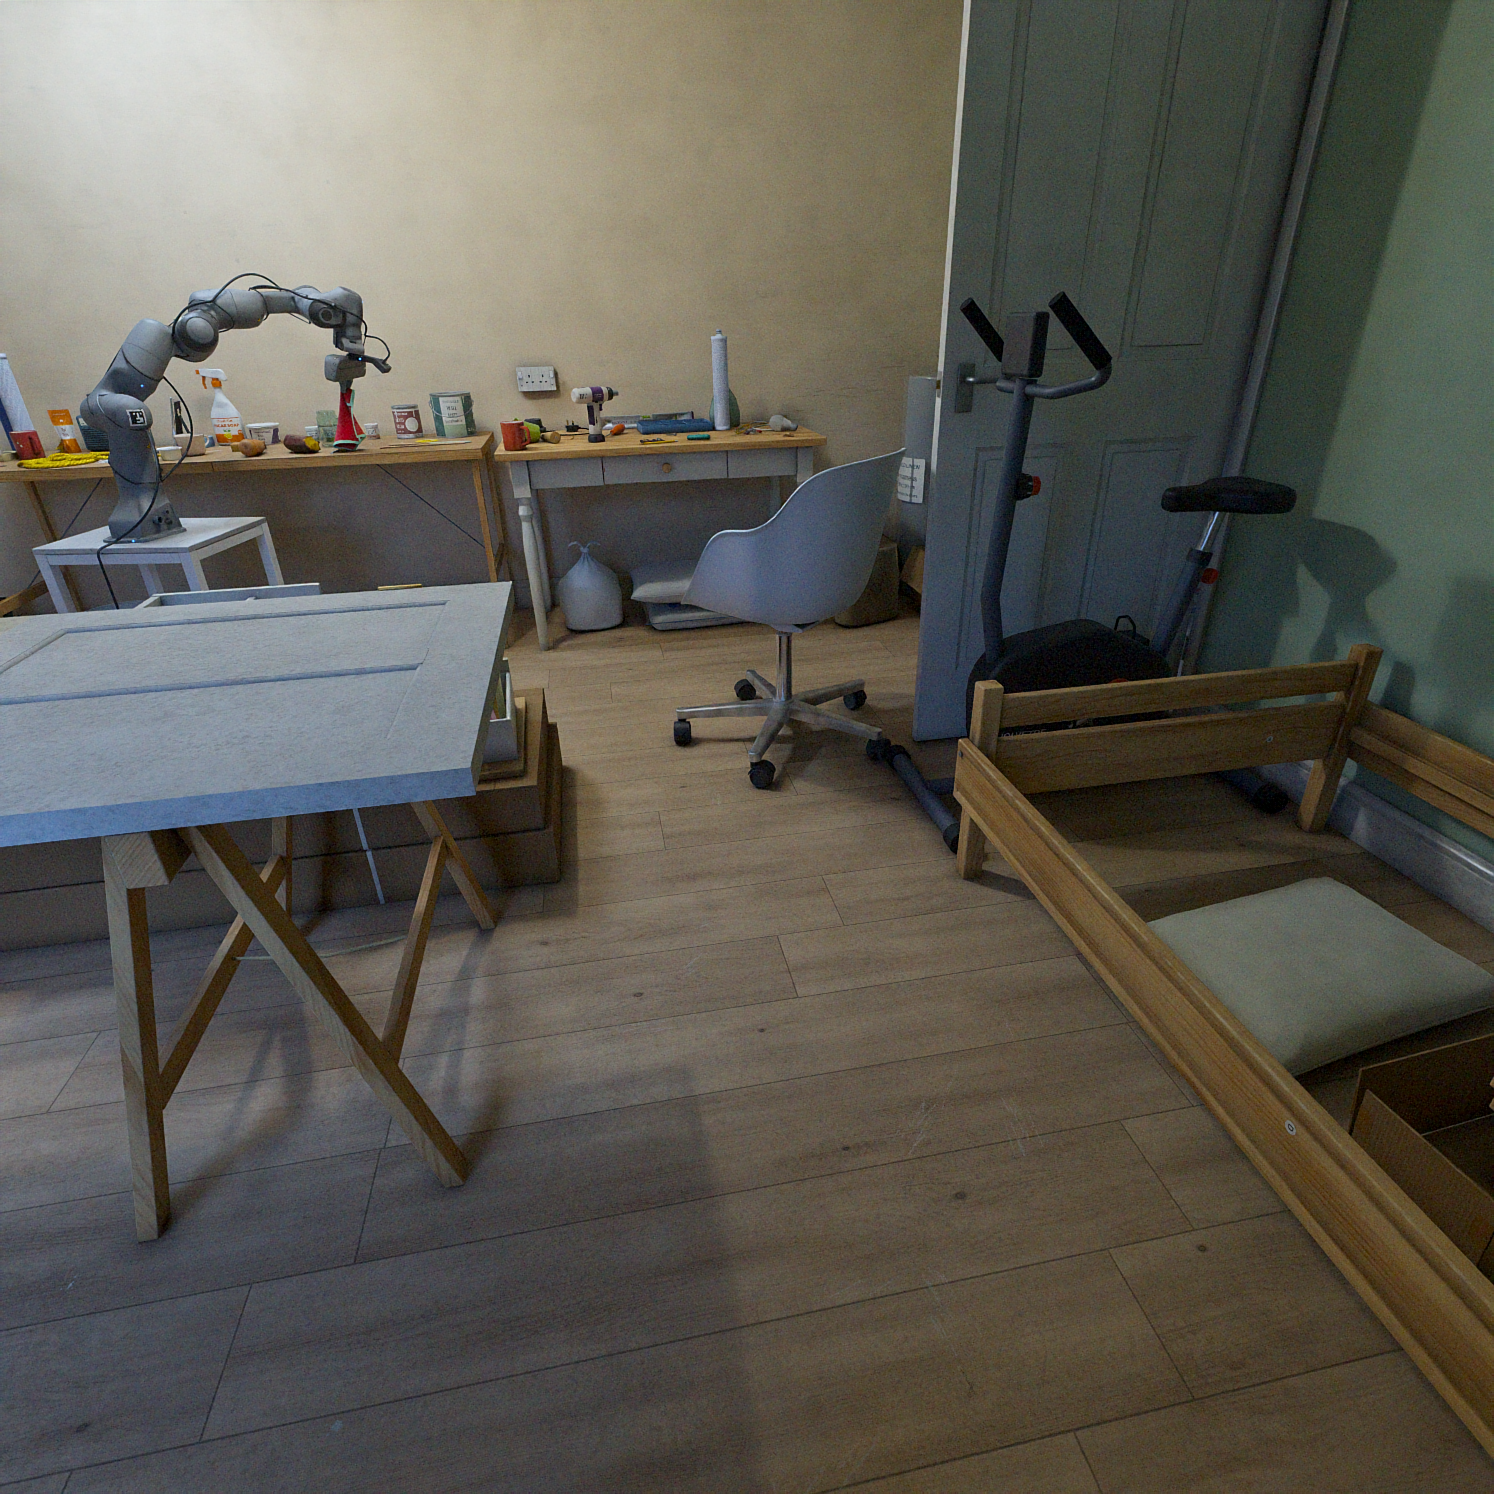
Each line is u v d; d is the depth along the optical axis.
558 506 3.715
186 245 3.072
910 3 3.149
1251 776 2.213
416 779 0.916
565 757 2.525
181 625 1.414
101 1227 1.228
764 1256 1.167
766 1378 1.033
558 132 3.126
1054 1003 1.581
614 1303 1.116
